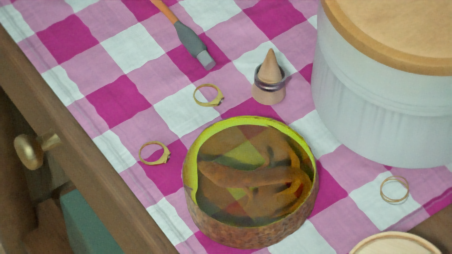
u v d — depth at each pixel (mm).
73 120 878
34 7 933
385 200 837
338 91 816
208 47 913
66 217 1423
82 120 875
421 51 748
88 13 930
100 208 969
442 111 785
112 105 883
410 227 828
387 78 764
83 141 868
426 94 768
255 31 921
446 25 759
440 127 802
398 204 837
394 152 829
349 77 789
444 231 830
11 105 1494
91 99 886
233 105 883
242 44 914
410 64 740
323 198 840
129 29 922
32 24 924
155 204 837
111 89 891
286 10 933
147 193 842
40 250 1498
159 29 923
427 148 822
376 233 826
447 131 808
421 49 749
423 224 832
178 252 819
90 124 874
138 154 857
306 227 828
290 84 894
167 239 824
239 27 923
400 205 838
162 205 837
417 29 757
